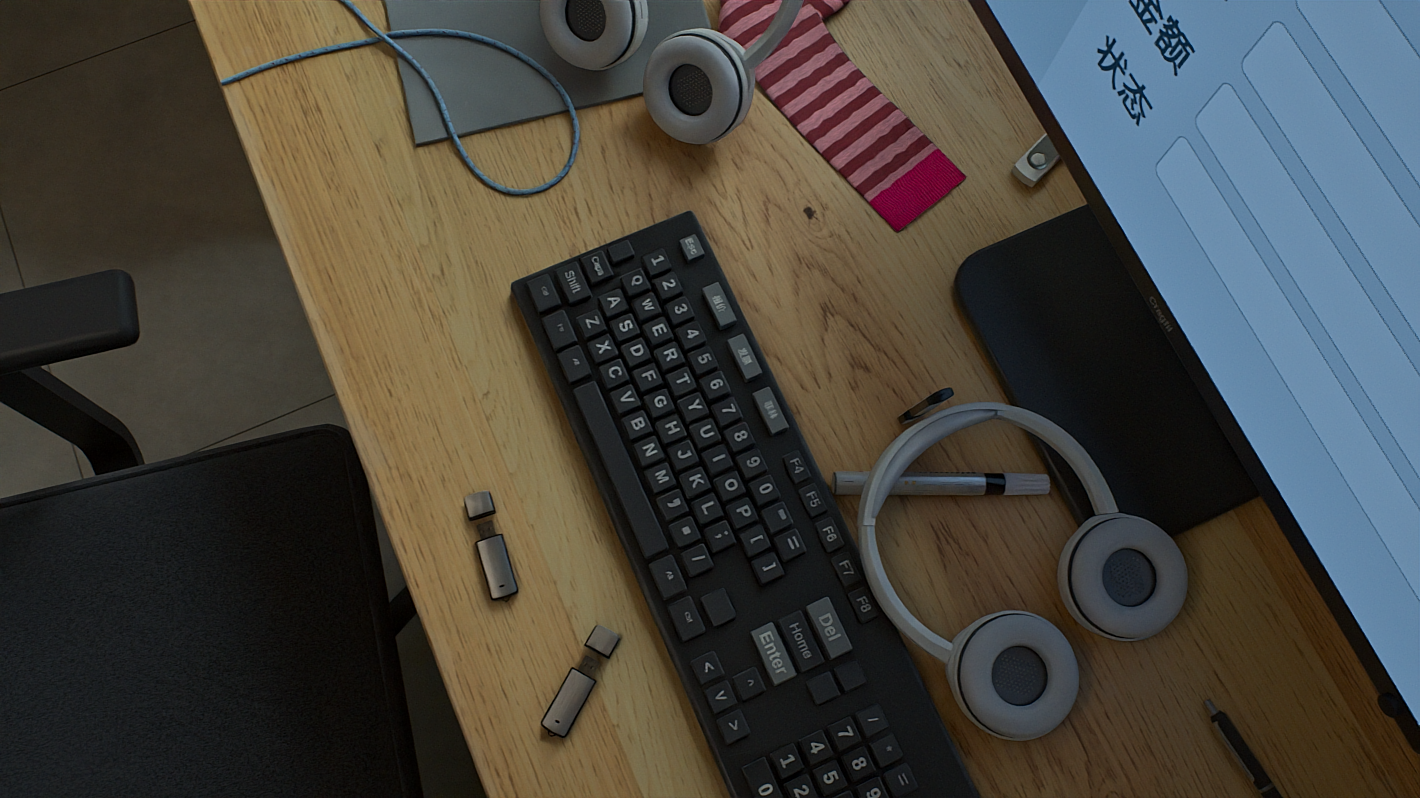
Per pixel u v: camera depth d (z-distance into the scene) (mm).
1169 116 651
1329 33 531
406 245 859
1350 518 636
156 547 1051
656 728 764
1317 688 780
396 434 818
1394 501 601
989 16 780
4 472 1547
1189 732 770
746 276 857
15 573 1048
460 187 873
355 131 885
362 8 916
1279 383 648
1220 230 646
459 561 793
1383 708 663
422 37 905
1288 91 566
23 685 1019
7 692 1016
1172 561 760
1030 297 844
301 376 1593
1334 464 632
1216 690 778
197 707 1021
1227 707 775
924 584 795
